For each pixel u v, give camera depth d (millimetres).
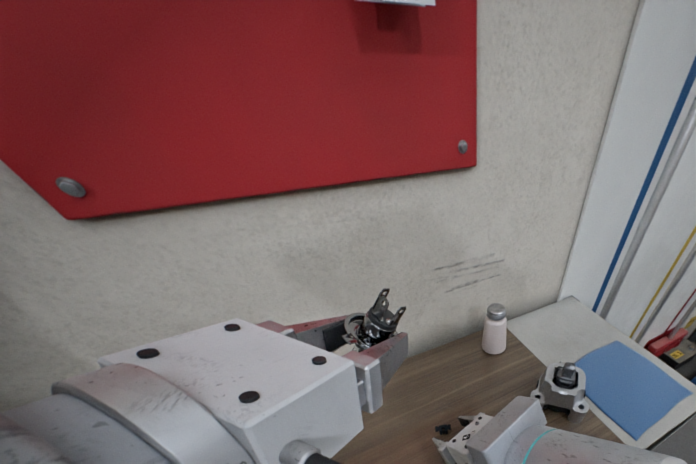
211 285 352
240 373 111
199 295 353
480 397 534
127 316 330
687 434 1530
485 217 488
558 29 359
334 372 123
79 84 215
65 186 239
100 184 251
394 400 524
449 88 333
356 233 398
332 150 317
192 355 115
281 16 241
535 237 579
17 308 283
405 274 482
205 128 261
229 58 242
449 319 611
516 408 308
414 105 327
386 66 294
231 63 244
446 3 286
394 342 180
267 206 329
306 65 266
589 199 573
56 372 331
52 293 288
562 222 590
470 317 642
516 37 342
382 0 250
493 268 577
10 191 237
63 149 230
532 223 550
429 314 571
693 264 1083
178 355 113
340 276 427
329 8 251
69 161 236
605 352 626
